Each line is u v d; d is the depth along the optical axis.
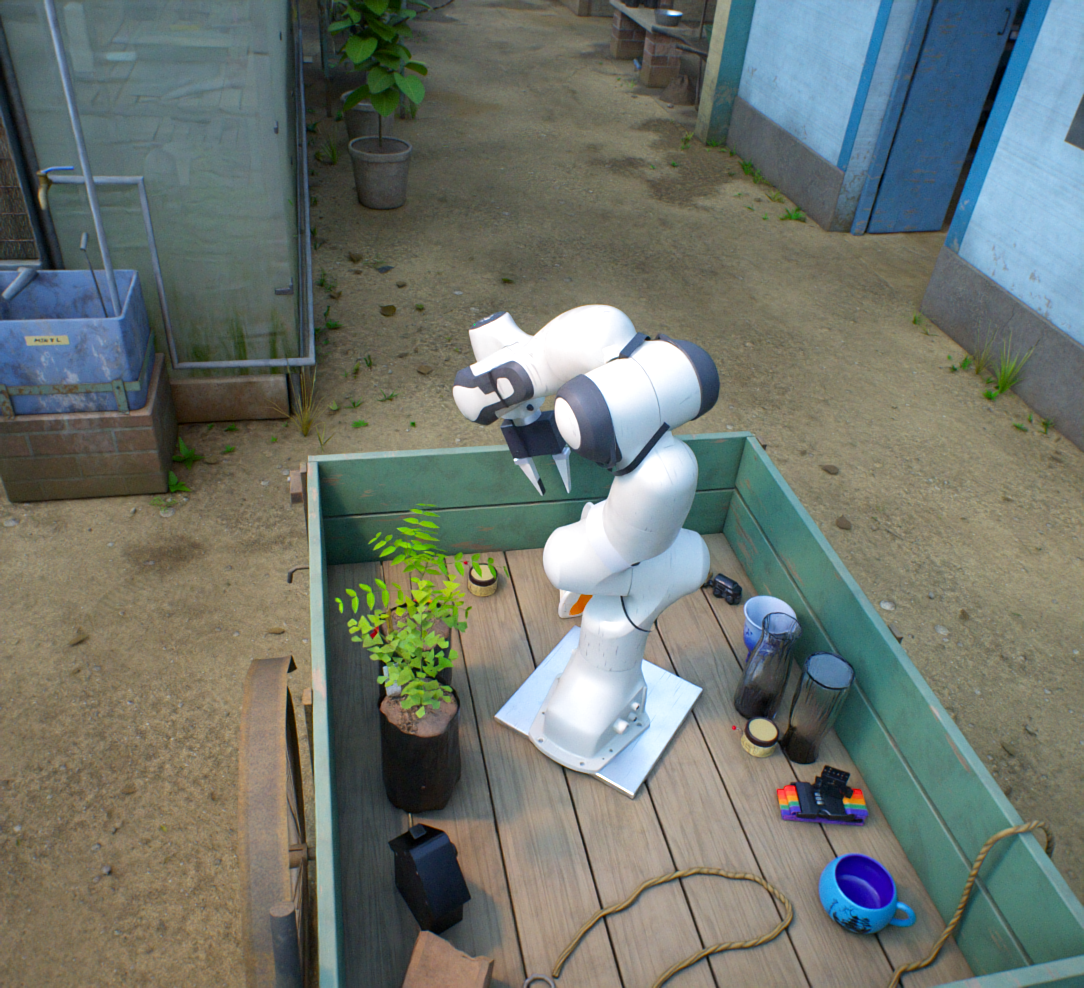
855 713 1.549
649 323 4.164
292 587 2.630
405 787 1.377
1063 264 3.606
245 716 1.441
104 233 2.662
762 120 5.913
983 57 4.806
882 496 3.227
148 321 2.909
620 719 1.512
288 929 0.938
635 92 7.501
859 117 4.882
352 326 3.917
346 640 1.700
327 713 1.248
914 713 1.385
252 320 3.083
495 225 4.953
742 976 1.266
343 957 1.177
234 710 2.274
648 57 7.571
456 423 3.381
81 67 2.534
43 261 2.781
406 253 4.564
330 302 4.076
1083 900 2.048
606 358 1.169
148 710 2.256
